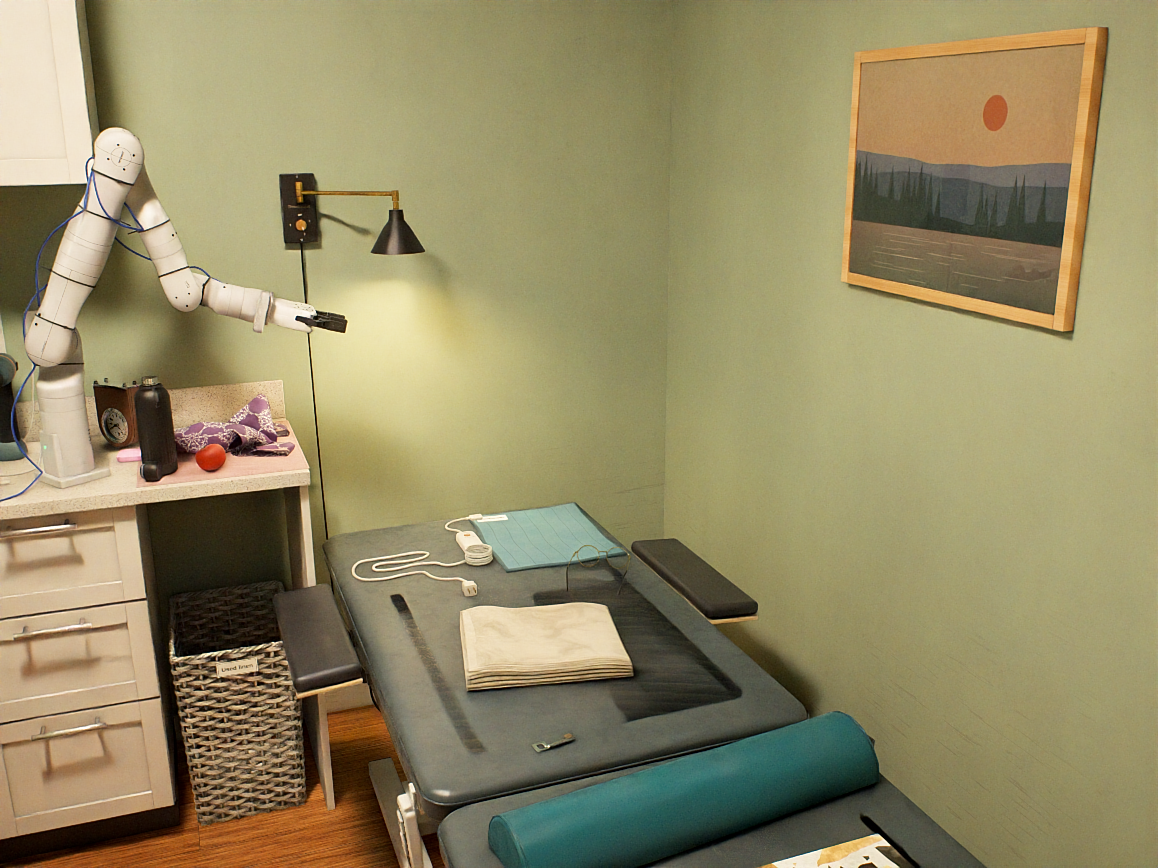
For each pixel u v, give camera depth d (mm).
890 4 2035
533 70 2786
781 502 2619
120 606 2289
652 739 1784
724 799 1531
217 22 2488
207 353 2677
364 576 2437
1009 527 1885
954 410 1990
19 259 2468
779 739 1632
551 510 2835
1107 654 1704
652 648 2094
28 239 2464
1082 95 1606
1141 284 1570
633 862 1458
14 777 2310
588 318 3027
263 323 2302
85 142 2156
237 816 2564
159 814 2517
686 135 2883
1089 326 1670
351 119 2654
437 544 2622
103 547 2252
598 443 3143
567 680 1959
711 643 2115
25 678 2264
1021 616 1880
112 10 2403
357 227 2729
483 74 2742
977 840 2053
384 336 2829
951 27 1886
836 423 2360
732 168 2670
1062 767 1822
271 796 2578
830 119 2259
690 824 1499
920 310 2051
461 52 2708
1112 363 1636
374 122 2676
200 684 2427
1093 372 1673
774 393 2596
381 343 2831
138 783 2416
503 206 2853
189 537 2782
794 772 1588
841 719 1686
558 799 1495
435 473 2983
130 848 2460
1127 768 1688
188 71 2493
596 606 2205
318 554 2922
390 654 2075
